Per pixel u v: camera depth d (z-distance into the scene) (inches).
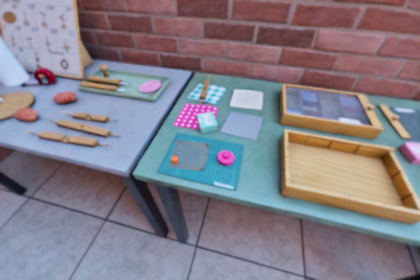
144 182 27.40
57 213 47.22
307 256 41.00
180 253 41.32
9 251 41.36
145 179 20.10
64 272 38.83
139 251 41.55
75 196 50.40
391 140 23.34
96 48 37.84
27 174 55.01
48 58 33.24
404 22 23.63
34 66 34.44
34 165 57.21
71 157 21.34
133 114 26.60
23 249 41.68
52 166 56.97
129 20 32.09
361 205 16.26
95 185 52.68
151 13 30.46
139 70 35.54
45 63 33.71
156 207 33.83
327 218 16.76
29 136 23.60
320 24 25.99
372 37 25.55
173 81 32.76
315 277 38.45
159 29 31.97
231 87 31.48
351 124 22.63
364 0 23.14
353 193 18.20
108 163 20.79
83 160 21.06
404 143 21.71
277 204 17.65
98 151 21.96
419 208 15.84
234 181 19.19
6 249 41.62
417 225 16.34
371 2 23.10
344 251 41.67
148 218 34.74
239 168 20.27
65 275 38.49
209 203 49.28
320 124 23.71
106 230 44.54
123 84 31.88
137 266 39.62
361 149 20.86
